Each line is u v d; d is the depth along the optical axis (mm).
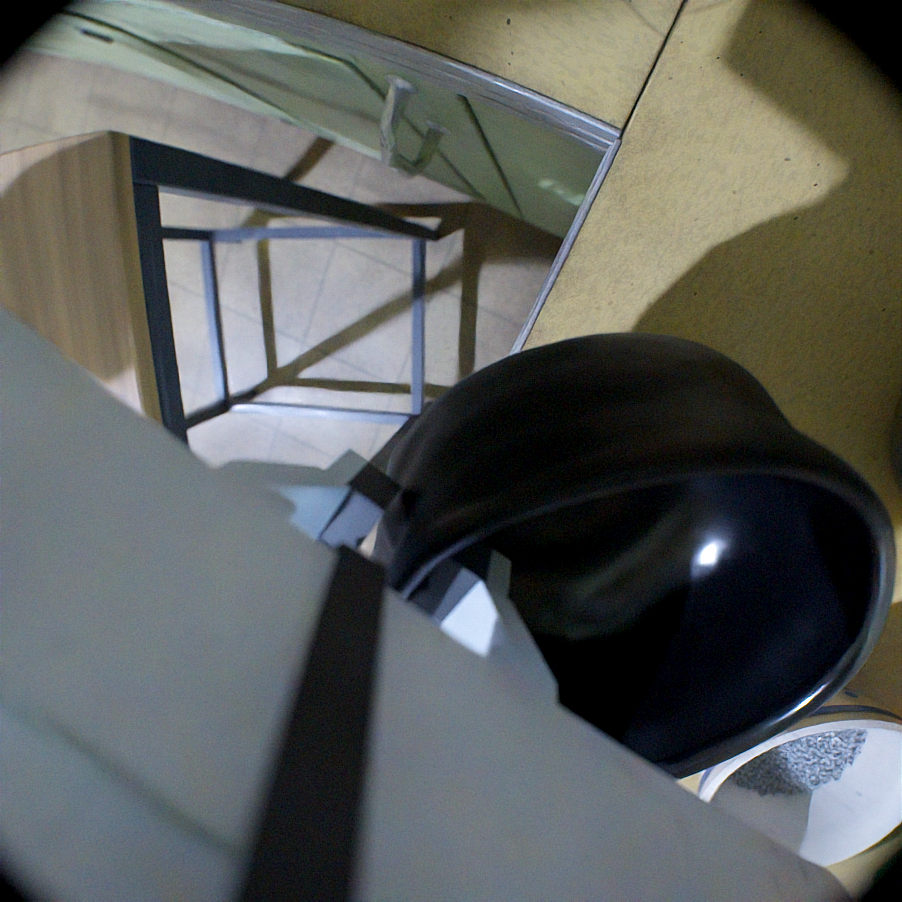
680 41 150
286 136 1001
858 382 177
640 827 59
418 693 56
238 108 995
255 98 635
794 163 156
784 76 147
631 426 87
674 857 57
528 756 58
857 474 80
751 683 137
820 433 186
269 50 303
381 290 1081
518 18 156
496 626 93
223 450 1300
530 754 59
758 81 149
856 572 101
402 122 399
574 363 108
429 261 1042
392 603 67
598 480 78
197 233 939
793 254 167
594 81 159
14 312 280
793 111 150
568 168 300
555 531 173
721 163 161
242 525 61
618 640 179
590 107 163
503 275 1025
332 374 1170
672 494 161
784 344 178
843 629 112
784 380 182
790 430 86
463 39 162
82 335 276
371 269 1069
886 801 189
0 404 52
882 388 175
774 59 145
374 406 1179
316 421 1221
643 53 153
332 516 103
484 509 83
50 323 278
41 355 62
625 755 69
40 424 54
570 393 100
